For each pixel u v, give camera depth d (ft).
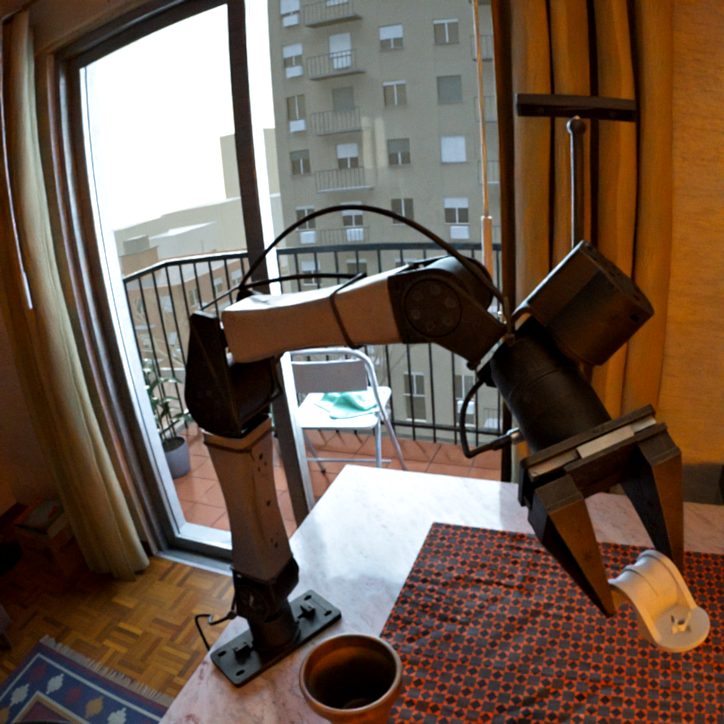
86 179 4.870
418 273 1.275
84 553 6.822
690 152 3.148
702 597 2.504
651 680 2.130
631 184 2.888
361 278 1.542
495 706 2.110
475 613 2.567
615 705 2.049
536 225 3.149
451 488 3.470
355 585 2.777
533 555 2.890
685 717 1.941
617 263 3.114
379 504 3.366
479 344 1.291
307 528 3.197
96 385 6.047
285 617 2.335
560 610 2.540
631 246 3.137
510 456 4.565
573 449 1.186
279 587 2.177
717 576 2.614
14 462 7.667
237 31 3.568
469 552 2.945
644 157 2.762
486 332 1.269
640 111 2.681
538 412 1.264
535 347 1.306
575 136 2.209
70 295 5.457
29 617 6.227
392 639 2.456
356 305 1.367
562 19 2.381
